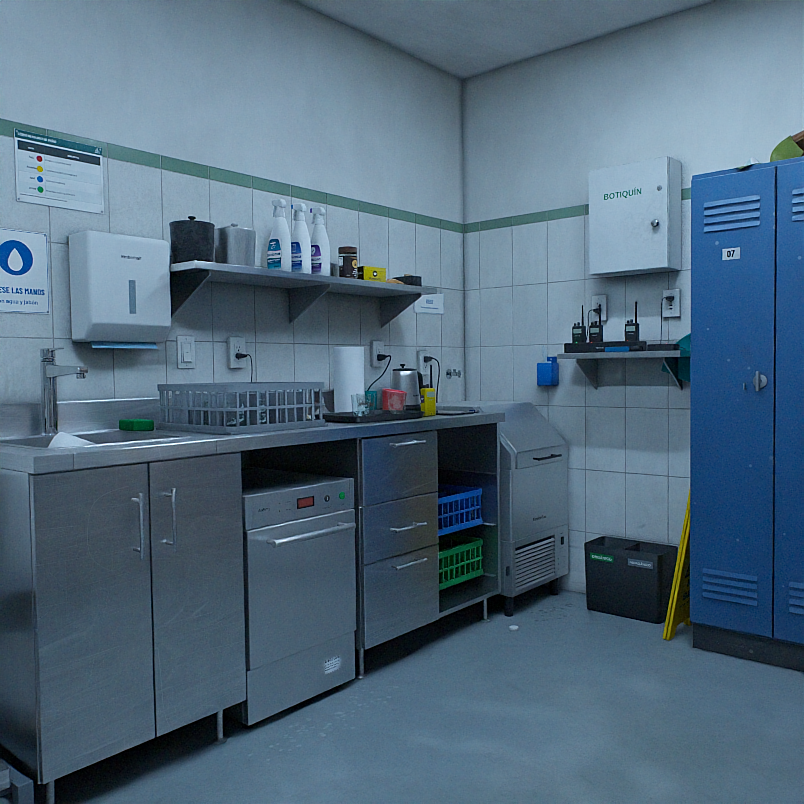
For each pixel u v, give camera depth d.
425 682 2.683
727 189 2.791
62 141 2.434
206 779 2.063
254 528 2.317
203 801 1.958
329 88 3.317
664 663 2.826
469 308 4.072
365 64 3.484
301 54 3.192
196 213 2.819
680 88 3.311
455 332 4.038
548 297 3.765
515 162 3.854
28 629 1.822
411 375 3.361
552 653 2.939
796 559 2.691
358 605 2.663
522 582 3.393
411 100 3.734
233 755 2.190
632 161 3.463
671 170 3.231
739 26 3.147
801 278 2.645
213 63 2.864
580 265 3.648
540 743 2.237
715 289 2.832
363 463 2.629
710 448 2.867
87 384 2.514
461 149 4.050
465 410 3.444
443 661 2.873
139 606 1.994
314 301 3.064
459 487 3.401
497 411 3.500
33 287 2.373
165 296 2.571
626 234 3.329
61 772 1.845
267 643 2.339
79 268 2.402
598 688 2.614
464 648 3.003
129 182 2.615
